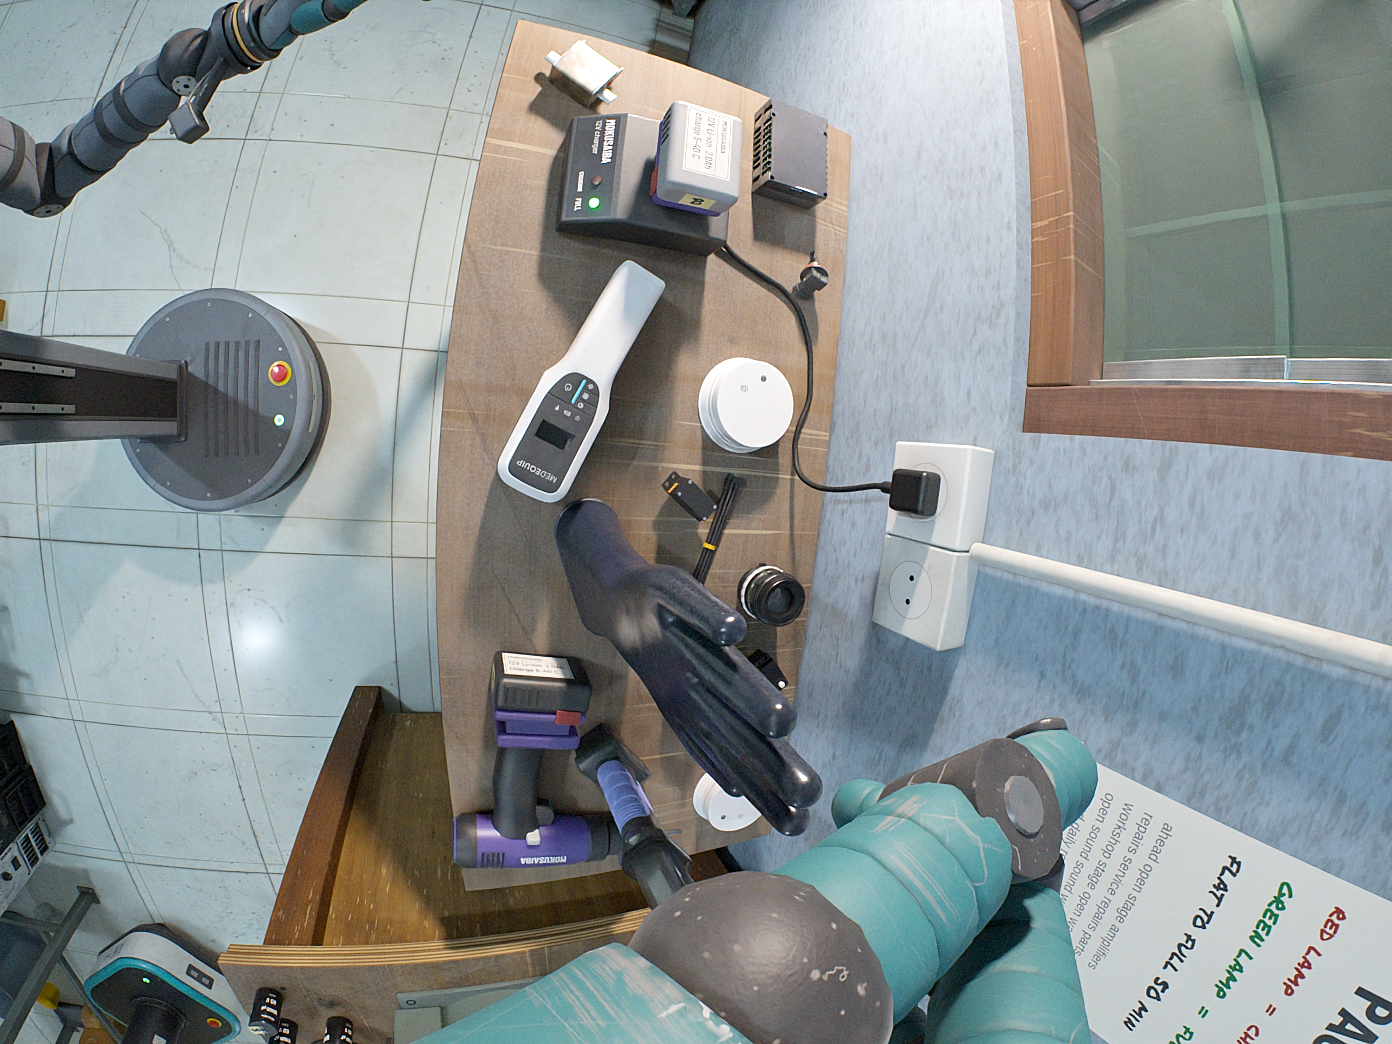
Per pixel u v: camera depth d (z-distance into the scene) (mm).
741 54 879
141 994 618
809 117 482
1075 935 276
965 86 403
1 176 156
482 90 997
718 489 543
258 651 965
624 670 525
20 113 417
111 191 627
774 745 199
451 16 911
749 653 591
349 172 906
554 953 511
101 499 740
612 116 389
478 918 583
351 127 881
